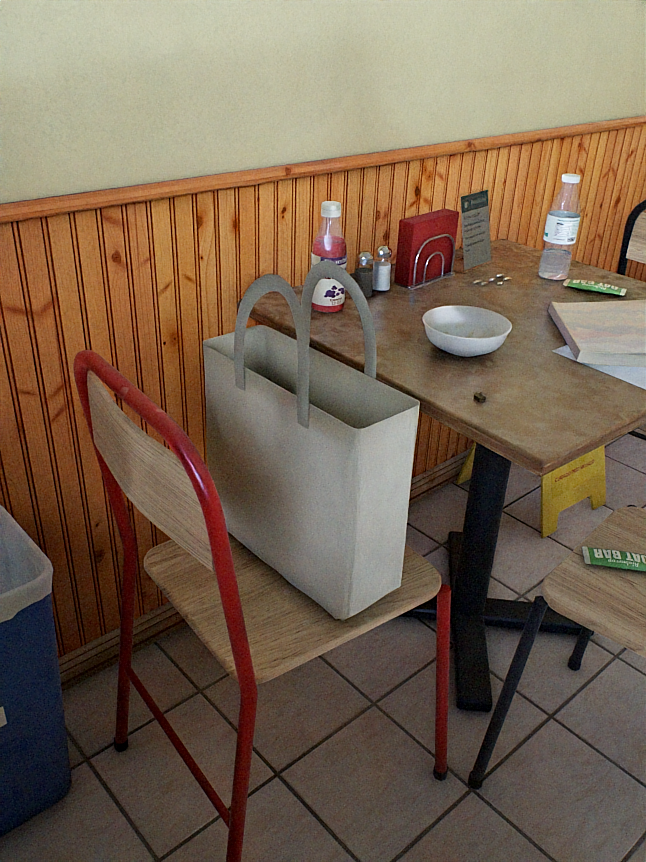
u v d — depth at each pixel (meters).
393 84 1.528
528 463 0.988
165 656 1.645
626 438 2.525
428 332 1.234
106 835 1.296
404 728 1.505
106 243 1.252
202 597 1.147
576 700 1.576
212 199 1.353
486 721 1.523
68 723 1.489
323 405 1.145
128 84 1.173
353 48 1.428
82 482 1.407
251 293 1.005
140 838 1.295
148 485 0.922
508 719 1.529
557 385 1.160
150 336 1.379
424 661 1.655
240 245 1.434
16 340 1.215
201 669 1.617
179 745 1.213
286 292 0.956
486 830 1.325
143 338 1.371
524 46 1.745
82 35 1.101
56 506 1.389
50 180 1.152
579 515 2.141
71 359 1.292
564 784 1.407
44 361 1.261
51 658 1.190
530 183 1.967
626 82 2.078
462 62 1.633
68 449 1.358
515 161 1.890
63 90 1.113
